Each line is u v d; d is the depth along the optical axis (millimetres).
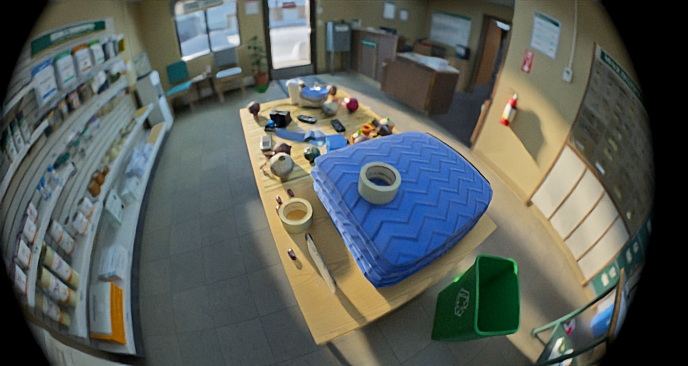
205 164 1997
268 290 1139
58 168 574
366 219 472
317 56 3890
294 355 858
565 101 818
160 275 1111
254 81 3675
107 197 1051
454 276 1151
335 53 3982
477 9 2526
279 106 1279
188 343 812
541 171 1291
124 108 1707
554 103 950
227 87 3509
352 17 3491
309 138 992
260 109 1186
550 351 336
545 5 493
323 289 506
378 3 3385
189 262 1224
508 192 1683
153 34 2127
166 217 1490
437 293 1083
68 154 629
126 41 1527
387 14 3637
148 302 939
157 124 2451
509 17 1962
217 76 2912
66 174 543
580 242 814
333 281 422
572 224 940
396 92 2897
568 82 707
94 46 730
